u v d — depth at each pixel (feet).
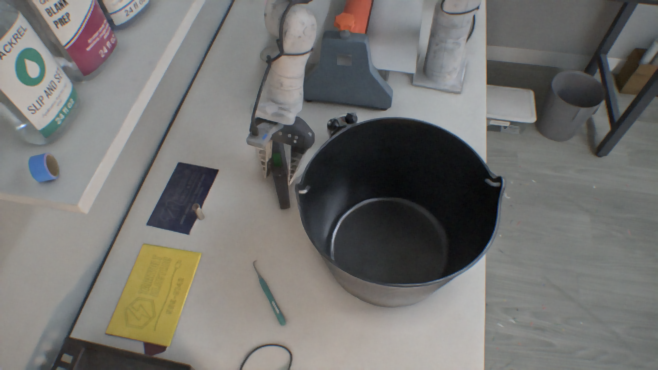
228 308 2.823
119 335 2.757
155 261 3.024
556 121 6.672
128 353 2.535
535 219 6.287
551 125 6.801
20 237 2.366
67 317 2.832
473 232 2.555
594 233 6.116
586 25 7.119
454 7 3.110
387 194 3.155
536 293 5.708
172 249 3.067
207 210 3.229
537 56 7.808
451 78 3.735
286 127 2.917
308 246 3.029
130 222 3.210
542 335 5.418
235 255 3.022
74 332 2.787
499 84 7.750
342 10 3.812
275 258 2.994
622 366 5.162
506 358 5.299
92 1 1.802
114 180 3.138
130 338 2.743
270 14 2.532
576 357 5.253
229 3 4.653
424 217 3.082
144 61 1.994
